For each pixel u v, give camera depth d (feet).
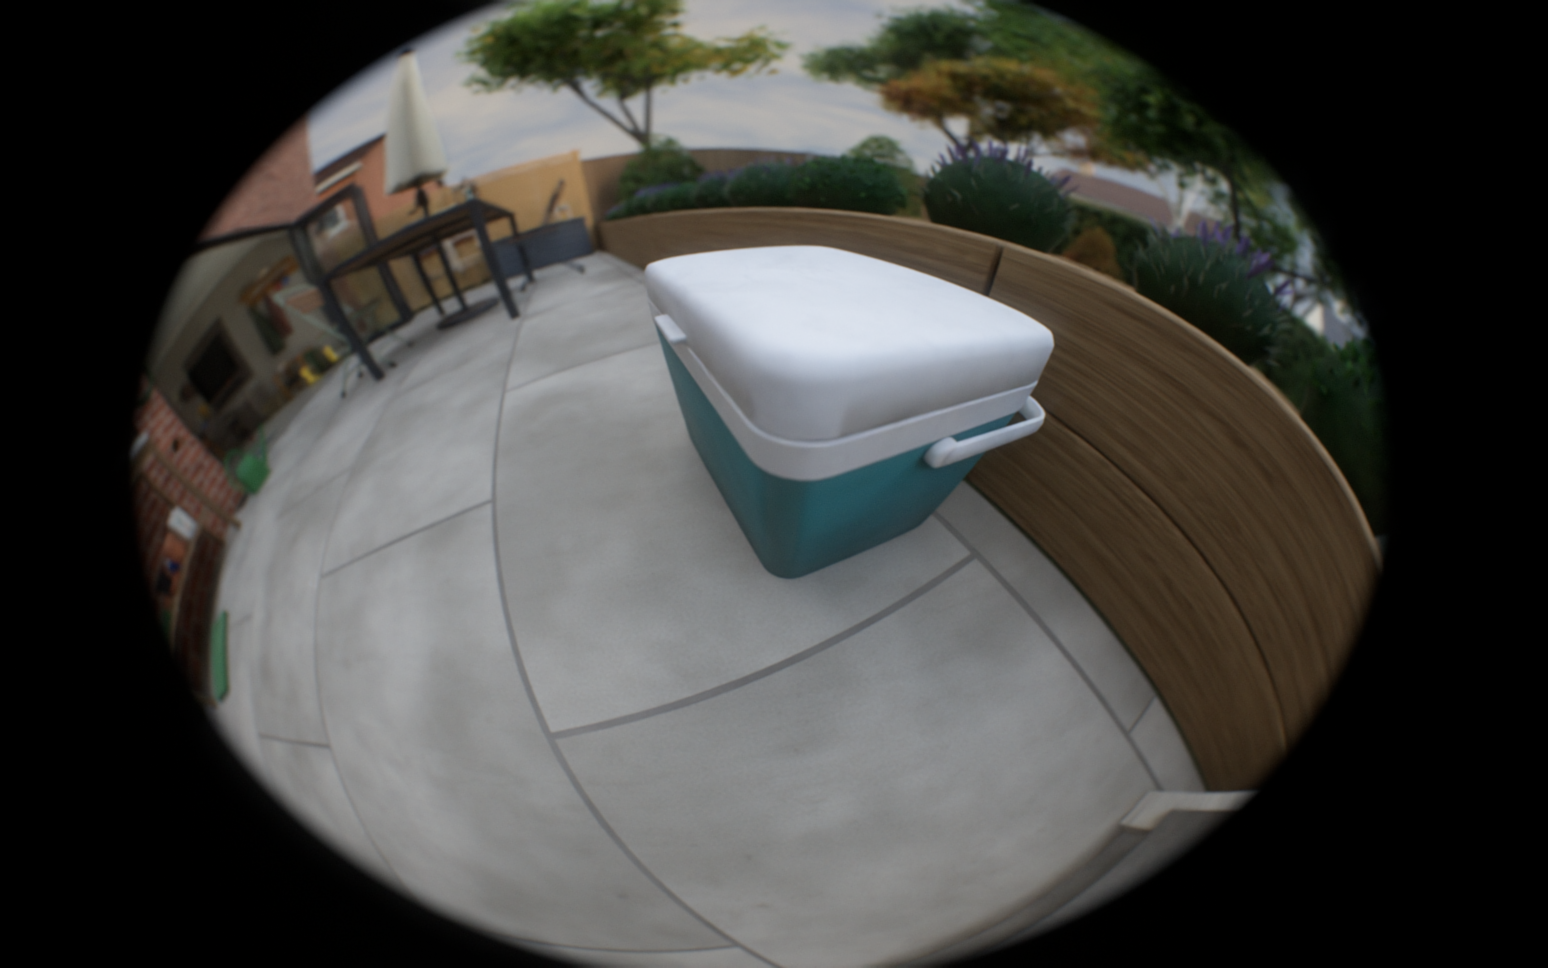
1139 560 0.805
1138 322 0.554
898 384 0.490
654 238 4.037
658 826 0.541
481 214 2.427
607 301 3.992
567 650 1.060
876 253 1.338
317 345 5.109
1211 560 0.490
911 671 0.998
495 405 2.273
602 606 1.208
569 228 7.702
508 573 1.286
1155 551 0.732
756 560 1.364
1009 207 0.930
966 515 1.478
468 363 3.011
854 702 0.933
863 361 0.439
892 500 0.930
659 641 1.116
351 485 1.682
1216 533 0.475
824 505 0.750
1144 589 0.782
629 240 5.419
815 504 0.732
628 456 1.801
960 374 0.533
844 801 0.634
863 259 1.000
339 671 0.658
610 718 0.875
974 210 1.050
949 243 0.988
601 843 0.432
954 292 0.732
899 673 0.998
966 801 0.544
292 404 4.309
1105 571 0.972
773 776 0.732
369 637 0.888
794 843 0.497
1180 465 0.593
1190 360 0.446
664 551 1.396
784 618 1.185
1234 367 0.309
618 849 0.421
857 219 1.273
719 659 1.071
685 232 3.034
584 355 2.745
